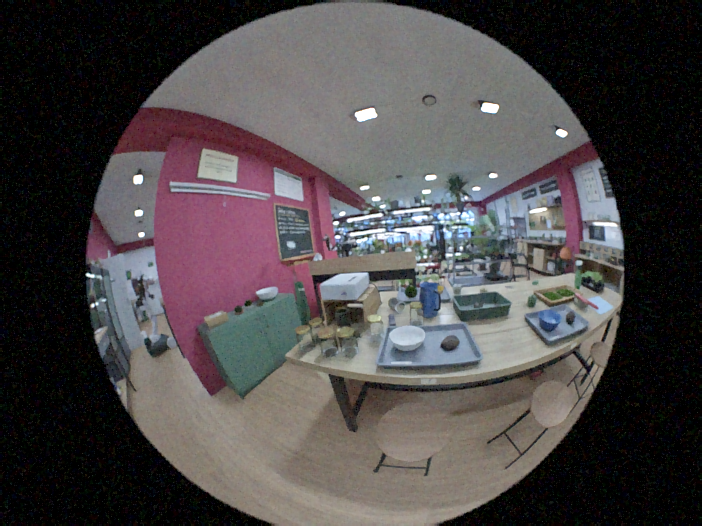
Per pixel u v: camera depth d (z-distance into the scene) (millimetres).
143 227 1646
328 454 536
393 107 1290
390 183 4292
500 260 2349
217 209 1211
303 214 2622
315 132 1699
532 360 258
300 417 844
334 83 864
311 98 1035
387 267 1828
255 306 1449
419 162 2916
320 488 263
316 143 1982
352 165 2961
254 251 1703
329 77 769
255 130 1285
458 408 709
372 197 5593
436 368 429
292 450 535
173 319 730
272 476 279
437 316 774
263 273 1819
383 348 579
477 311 621
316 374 1365
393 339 609
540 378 490
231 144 1154
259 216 1768
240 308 1254
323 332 601
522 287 788
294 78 688
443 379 384
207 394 828
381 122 1615
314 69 628
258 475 248
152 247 2711
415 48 337
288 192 2248
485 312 607
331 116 1414
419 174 3621
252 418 744
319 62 549
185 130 522
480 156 2231
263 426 694
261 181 1749
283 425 744
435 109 1218
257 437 575
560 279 616
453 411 702
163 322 2322
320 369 544
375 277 1926
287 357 602
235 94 592
